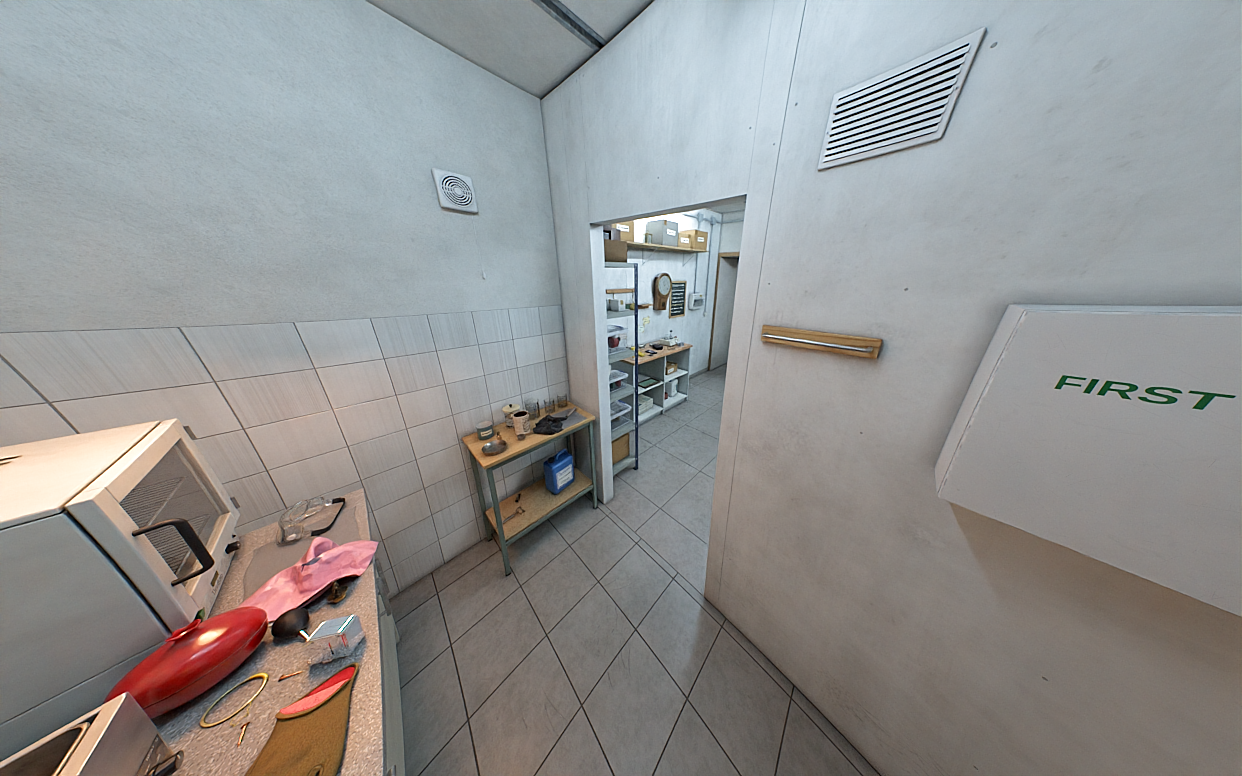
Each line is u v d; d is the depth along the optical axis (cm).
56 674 66.7
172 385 105.7
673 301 406.8
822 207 84.2
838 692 119.3
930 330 75.0
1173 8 53.6
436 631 151.3
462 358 161.6
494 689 131.8
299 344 120.0
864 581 101.3
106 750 53.5
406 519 161.1
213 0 99.8
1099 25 56.6
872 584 99.8
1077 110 58.4
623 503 226.4
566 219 172.3
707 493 237.6
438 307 148.7
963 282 69.8
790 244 91.8
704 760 115.4
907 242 74.3
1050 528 61.2
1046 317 55.0
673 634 148.1
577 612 156.6
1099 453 55.5
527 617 154.9
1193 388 49.6
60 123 90.4
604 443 209.0
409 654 144.1
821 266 87.5
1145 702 71.5
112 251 96.1
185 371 106.4
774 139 88.9
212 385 110.1
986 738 91.2
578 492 204.8
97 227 94.5
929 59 66.8
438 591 168.1
